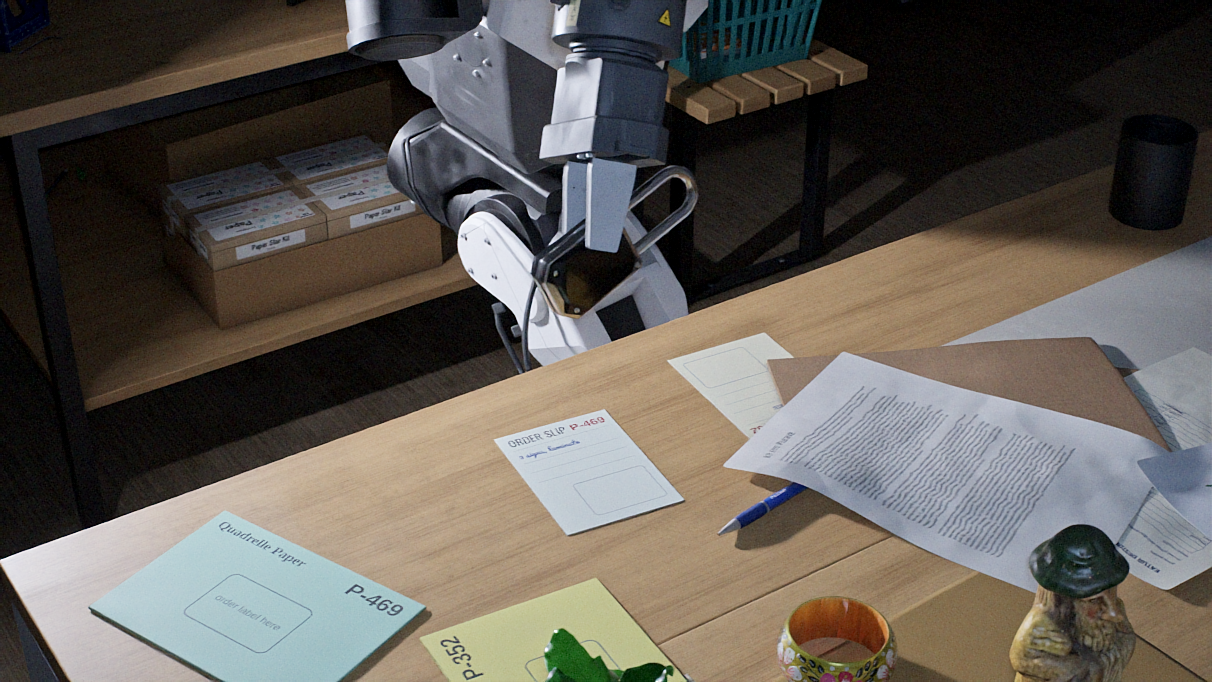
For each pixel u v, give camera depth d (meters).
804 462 1.359
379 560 1.280
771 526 1.318
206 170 3.077
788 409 1.441
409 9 1.520
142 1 2.688
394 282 2.956
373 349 3.229
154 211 3.158
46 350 2.574
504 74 1.676
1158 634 1.212
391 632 1.208
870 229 3.643
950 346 1.525
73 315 2.859
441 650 1.191
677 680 1.163
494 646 1.195
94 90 2.391
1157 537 1.304
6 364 3.179
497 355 3.213
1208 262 1.672
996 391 1.460
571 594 1.244
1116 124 4.110
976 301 1.607
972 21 4.672
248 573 1.261
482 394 1.470
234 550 1.284
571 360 1.517
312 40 2.548
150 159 3.087
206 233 2.778
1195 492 1.344
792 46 3.239
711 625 1.221
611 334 1.896
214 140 3.061
